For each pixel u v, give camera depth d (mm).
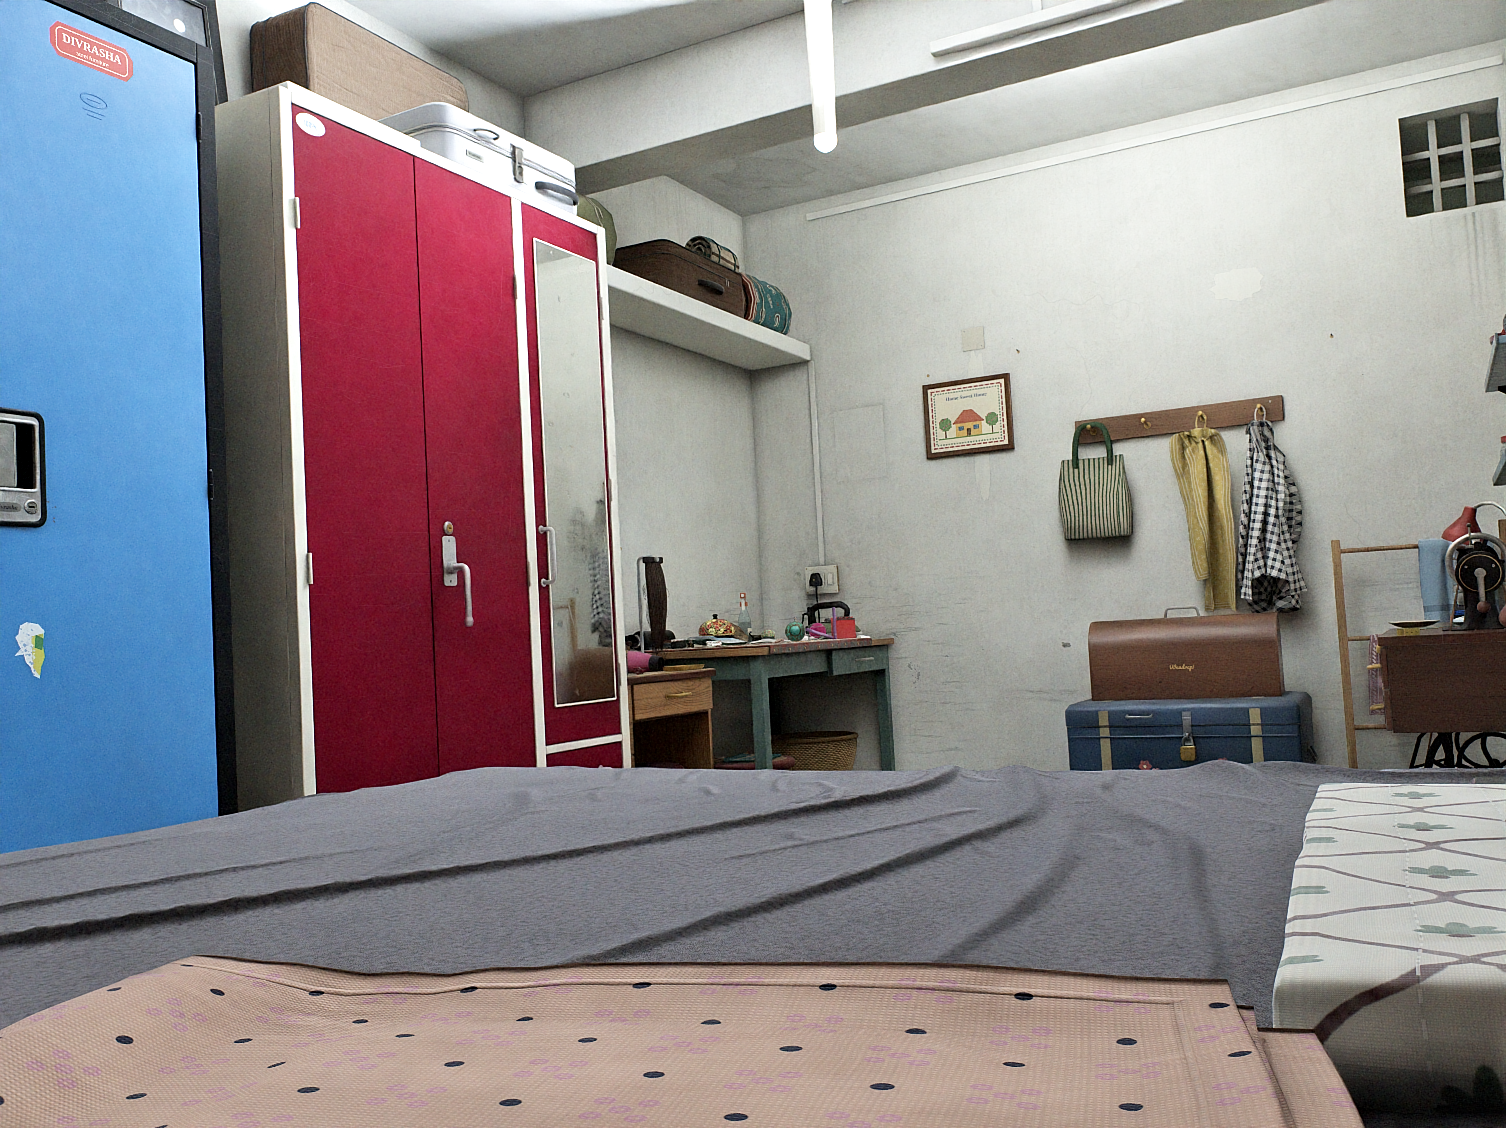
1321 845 610
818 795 1166
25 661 1953
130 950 690
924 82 3643
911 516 5202
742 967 310
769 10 3765
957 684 5093
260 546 2477
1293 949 429
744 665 4273
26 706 1950
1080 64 3580
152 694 2141
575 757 3163
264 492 2475
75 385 2059
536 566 3077
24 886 918
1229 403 4602
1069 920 638
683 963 315
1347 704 4309
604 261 3433
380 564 2627
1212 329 4654
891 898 711
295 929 718
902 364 5234
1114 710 4269
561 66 4055
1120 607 4792
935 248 5175
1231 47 4182
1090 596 4847
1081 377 4880
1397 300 4366
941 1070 243
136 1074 276
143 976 329
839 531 5355
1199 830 880
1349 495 4425
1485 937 424
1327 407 4464
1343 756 4418
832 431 5380
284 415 2452
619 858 895
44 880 940
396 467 2688
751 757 4547
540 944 651
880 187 5297
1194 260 4689
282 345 2459
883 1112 222
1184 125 4716
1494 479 3497
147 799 2118
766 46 3824
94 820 2033
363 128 2672
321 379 2523
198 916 745
